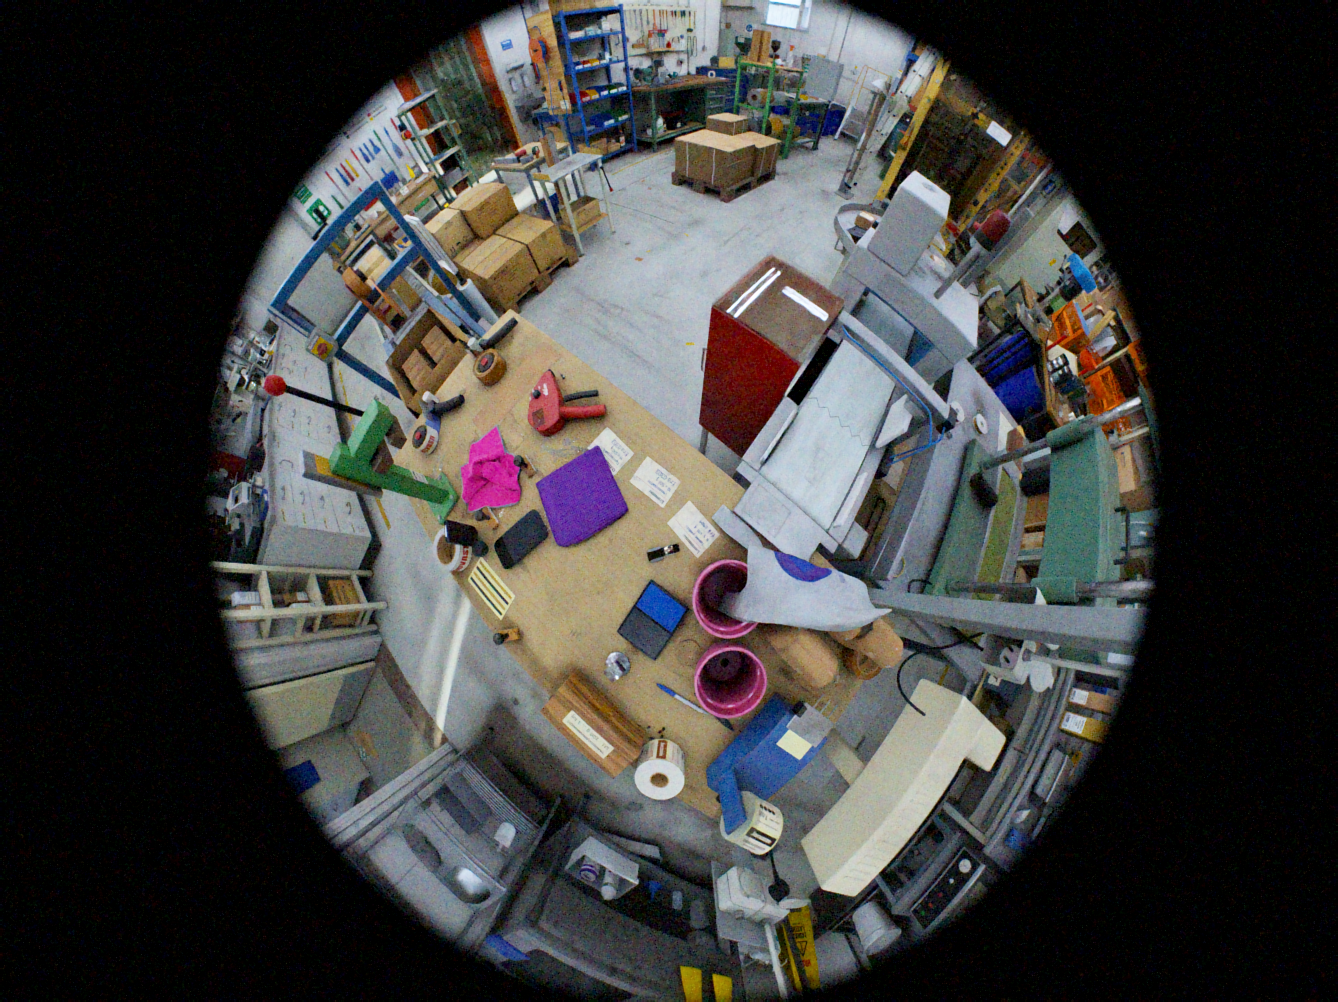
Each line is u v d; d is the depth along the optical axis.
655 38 1.321
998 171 0.909
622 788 1.171
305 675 0.716
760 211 2.138
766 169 2.140
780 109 3.210
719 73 1.957
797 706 0.450
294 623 0.685
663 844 1.072
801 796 1.142
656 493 0.649
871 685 1.289
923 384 0.489
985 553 0.548
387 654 1.265
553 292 1.867
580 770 1.190
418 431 0.636
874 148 1.751
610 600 0.600
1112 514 0.198
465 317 1.102
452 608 1.373
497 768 1.053
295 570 0.745
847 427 0.672
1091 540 0.211
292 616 0.607
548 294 1.864
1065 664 0.131
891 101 1.145
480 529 0.630
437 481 0.611
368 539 1.305
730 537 0.630
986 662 0.261
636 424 0.686
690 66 1.925
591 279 1.887
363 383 1.771
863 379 0.706
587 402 0.699
